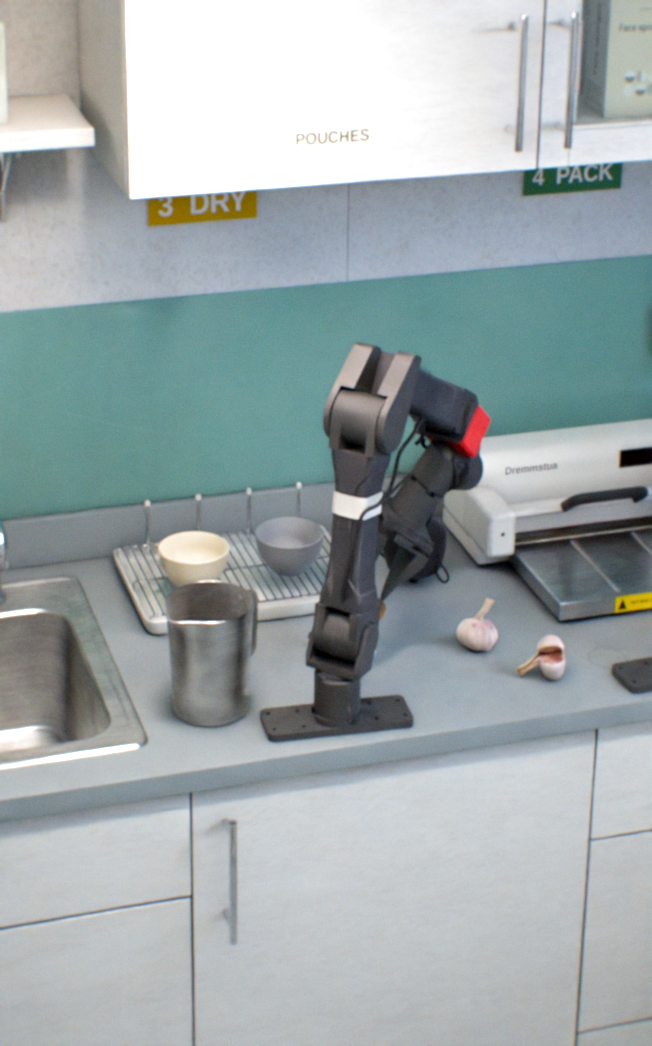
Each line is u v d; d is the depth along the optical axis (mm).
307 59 2746
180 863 2763
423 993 2961
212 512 3276
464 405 2893
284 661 2958
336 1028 2936
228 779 2717
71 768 2695
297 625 3056
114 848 2724
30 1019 2777
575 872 2968
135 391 3180
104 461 3205
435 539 3127
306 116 2773
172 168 2742
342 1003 2924
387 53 2776
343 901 2864
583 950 3022
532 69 2847
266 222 3153
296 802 2785
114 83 2758
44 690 3119
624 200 3322
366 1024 2950
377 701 2839
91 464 3200
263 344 3217
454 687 2899
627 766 2930
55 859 2703
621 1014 3086
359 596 2733
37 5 2938
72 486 3203
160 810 2725
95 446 3192
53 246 3066
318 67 2754
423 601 3131
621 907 3015
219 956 2834
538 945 2994
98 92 2867
